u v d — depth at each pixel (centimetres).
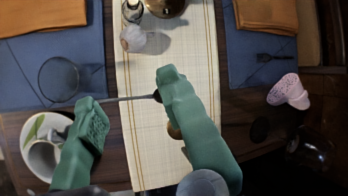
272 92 44.6
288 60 46.9
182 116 8.8
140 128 36.3
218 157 6.2
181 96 10.3
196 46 38.1
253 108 44.5
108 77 33.6
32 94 28.9
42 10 26.8
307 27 48.6
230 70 40.9
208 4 37.9
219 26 39.4
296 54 47.9
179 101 9.7
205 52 38.8
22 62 27.7
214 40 39.2
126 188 36.7
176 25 36.4
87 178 8.6
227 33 39.7
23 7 25.3
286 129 49.8
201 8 37.5
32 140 28.7
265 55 43.4
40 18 26.8
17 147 28.6
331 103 72.5
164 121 37.7
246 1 38.5
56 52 29.8
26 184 29.5
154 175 38.1
